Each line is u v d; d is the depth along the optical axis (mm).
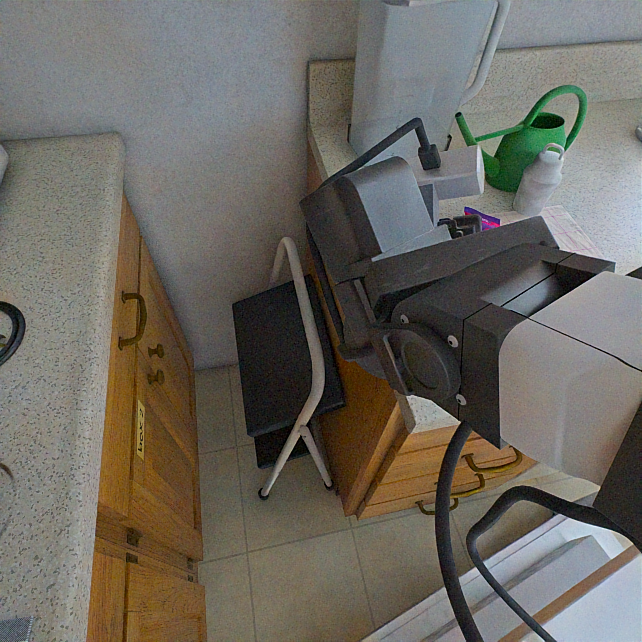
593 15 789
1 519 404
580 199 713
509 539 1239
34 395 477
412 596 1149
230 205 965
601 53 831
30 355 506
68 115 738
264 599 1133
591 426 133
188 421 1147
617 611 393
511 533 1248
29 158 723
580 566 985
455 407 187
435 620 998
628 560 419
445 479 180
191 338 1353
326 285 267
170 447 910
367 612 1125
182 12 653
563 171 756
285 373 933
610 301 147
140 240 934
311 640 1087
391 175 216
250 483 1302
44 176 697
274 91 778
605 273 162
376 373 259
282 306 1029
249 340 1009
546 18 775
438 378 177
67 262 592
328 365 909
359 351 249
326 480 1160
